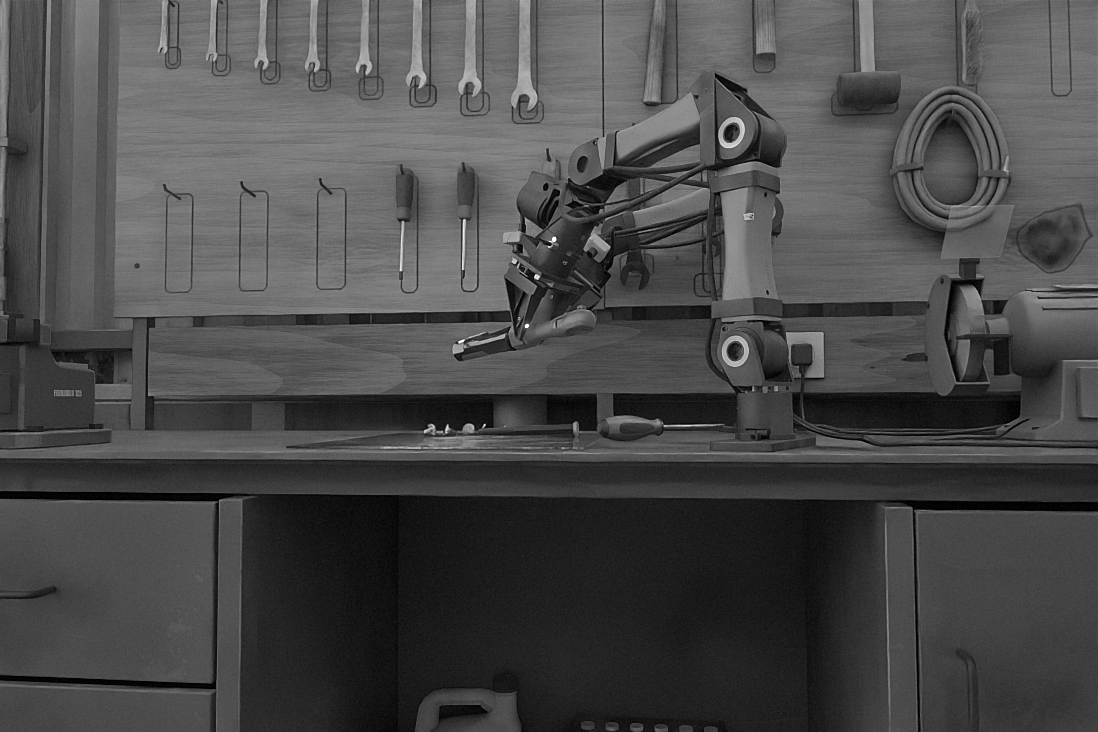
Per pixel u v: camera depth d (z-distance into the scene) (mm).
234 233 1735
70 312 2044
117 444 1180
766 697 1559
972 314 1181
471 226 1674
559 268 1264
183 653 1022
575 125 1657
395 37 1711
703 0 1637
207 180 1748
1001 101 1560
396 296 1687
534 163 1664
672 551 1592
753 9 1624
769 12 1567
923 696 915
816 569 1441
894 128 1581
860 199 1583
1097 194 1532
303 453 991
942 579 918
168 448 1071
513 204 1665
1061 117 1546
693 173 1058
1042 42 1555
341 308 1700
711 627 1577
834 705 1296
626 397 1791
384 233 1696
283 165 1729
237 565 1020
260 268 1725
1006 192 1552
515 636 1621
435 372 1682
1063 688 898
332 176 1715
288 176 1726
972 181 1560
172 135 1762
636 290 1628
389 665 1598
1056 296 1195
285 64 1738
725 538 1581
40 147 1882
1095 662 895
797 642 1556
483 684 1625
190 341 1750
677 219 1460
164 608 1027
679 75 1636
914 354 1569
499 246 1665
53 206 2074
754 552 1573
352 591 1414
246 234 1732
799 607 1559
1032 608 906
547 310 1313
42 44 1892
